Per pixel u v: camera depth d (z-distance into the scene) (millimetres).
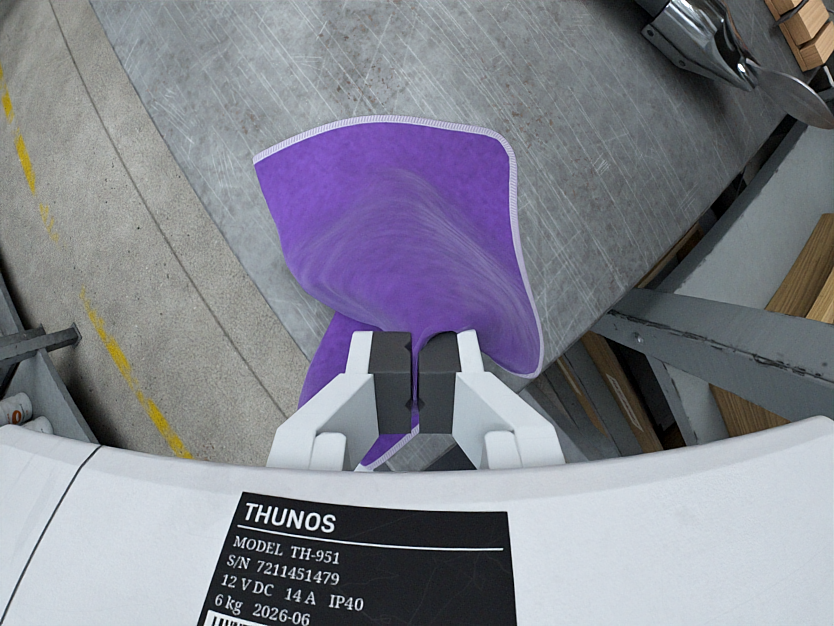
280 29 209
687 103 213
